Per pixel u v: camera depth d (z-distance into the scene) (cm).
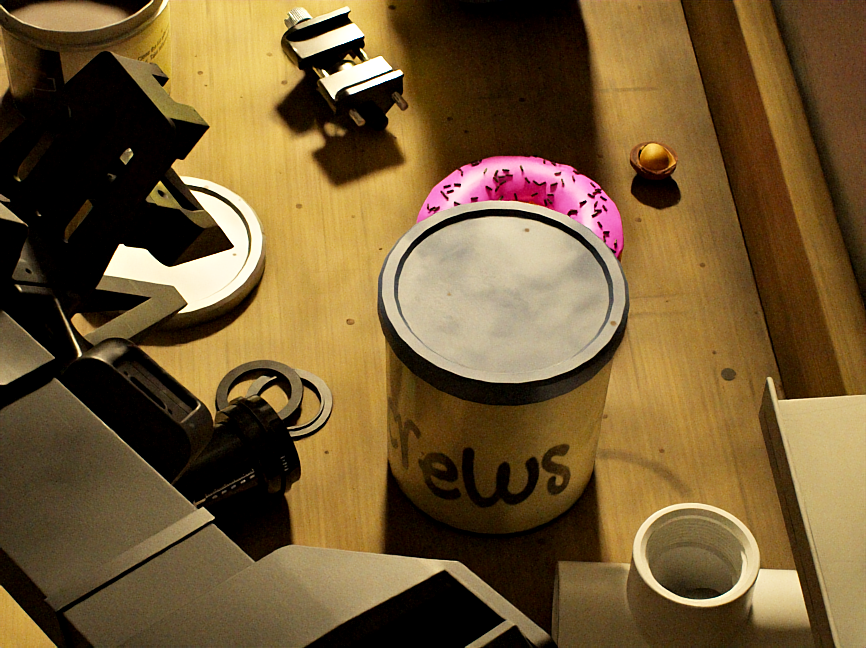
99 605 46.7
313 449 102.3
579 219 107.8
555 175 109.6
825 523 64.8
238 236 110.0
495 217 96.2
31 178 71.3
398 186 113.7
